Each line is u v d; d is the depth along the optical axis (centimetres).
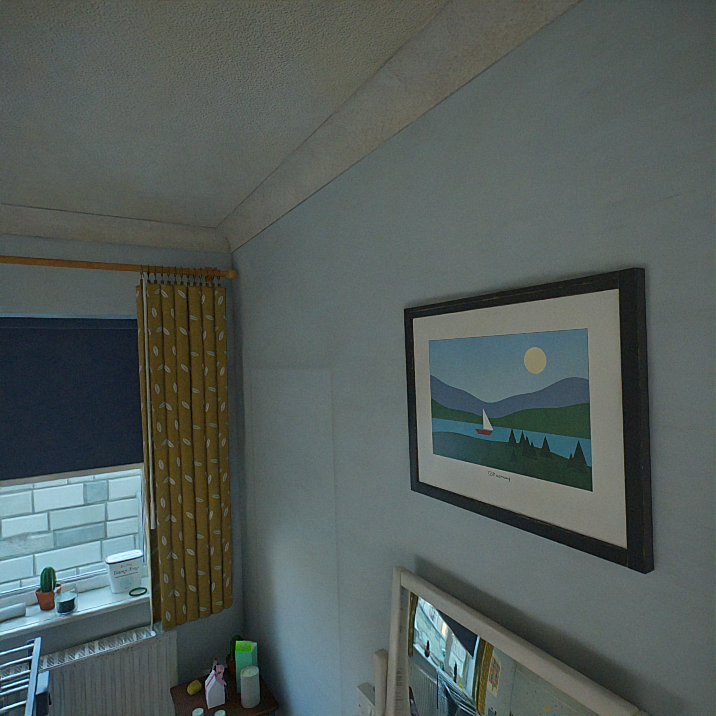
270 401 182.8
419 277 102.8
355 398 127.7
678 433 59.7
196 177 151.3
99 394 195.6
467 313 88.1
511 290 78.4
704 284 56.8
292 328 162.4
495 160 83.6
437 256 97.6
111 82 99.3
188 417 193.3
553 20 72.6
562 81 72.0
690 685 59.5
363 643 128.3
